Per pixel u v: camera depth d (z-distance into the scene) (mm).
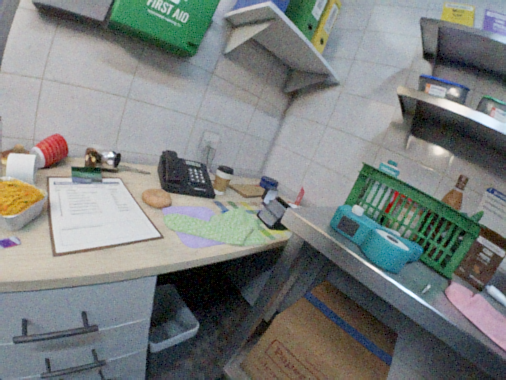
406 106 677
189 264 395
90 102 530
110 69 523
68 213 330
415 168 718
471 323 218
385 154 806
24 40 290
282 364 536
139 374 479
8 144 383
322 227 412
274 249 1150
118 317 326
